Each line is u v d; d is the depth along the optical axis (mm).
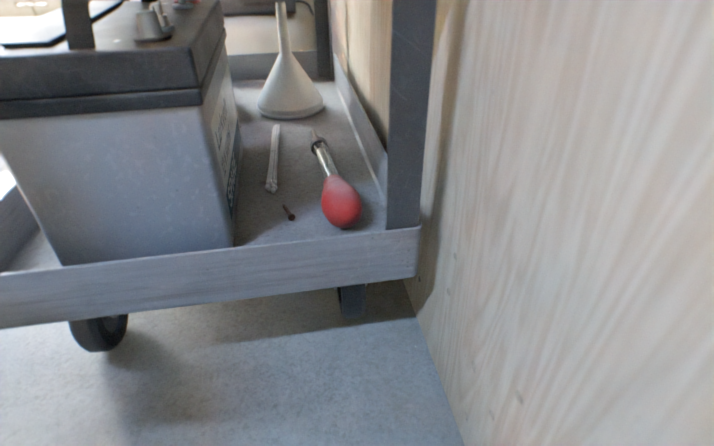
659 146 155
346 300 489
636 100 163
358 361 492
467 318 368
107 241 409
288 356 498
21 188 364
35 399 454
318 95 752
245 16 1019
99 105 332
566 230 216
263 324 537
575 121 200
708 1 132
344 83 754
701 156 140
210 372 481
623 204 176
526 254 259
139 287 362
